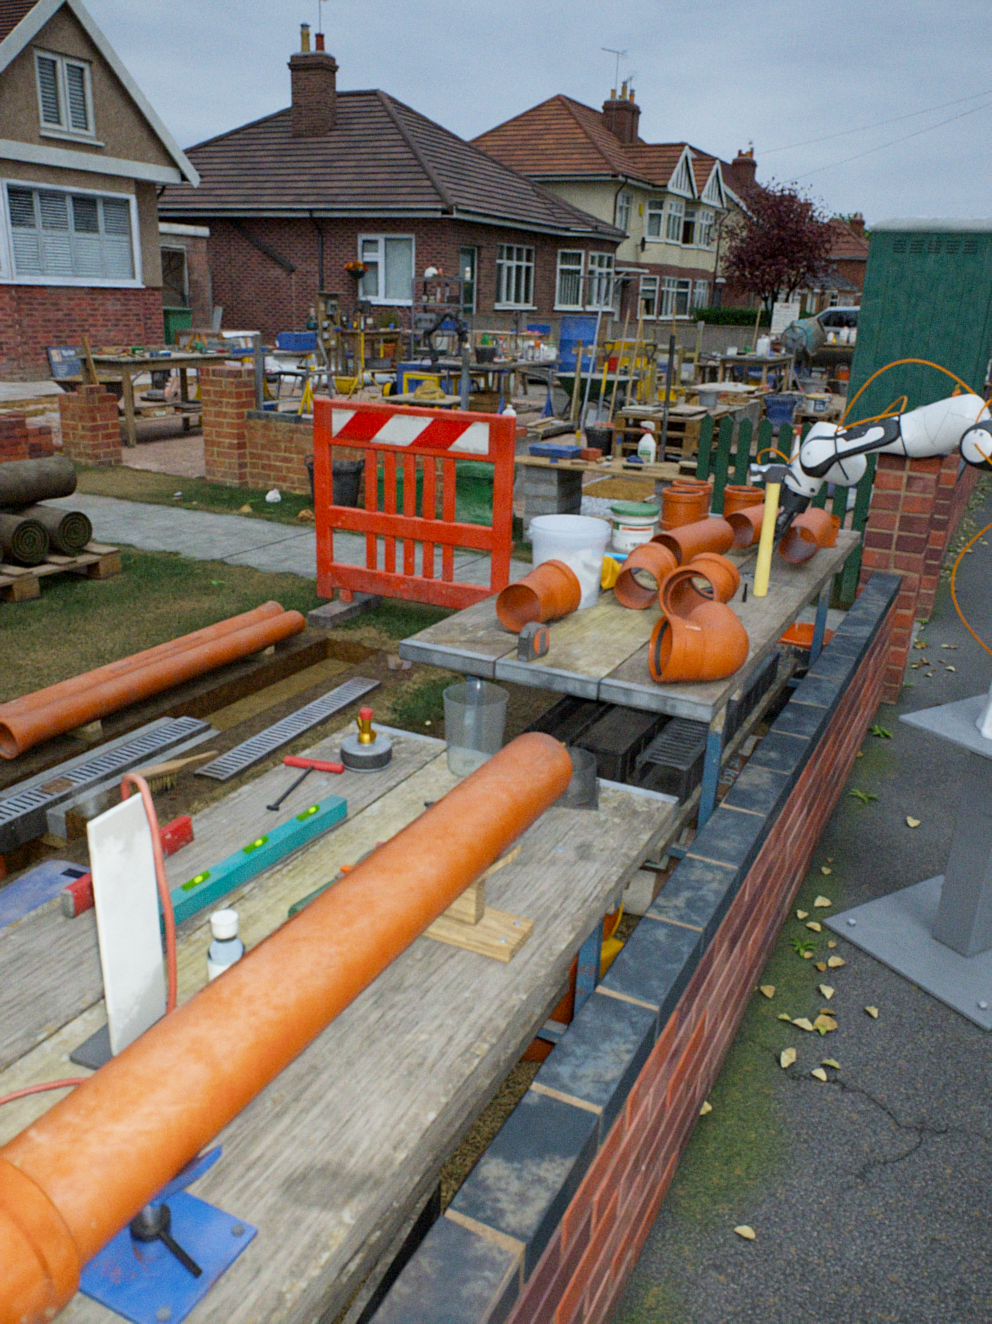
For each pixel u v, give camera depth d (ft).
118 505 23.731
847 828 10.288
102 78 48.999
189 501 24.206
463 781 4.613
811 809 8.885
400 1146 3.469
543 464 20.705
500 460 14.363
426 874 3.928
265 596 17.036
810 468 8.252
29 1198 2.409
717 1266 5.567
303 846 5.271
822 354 62.534
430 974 4.347
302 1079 3.745
